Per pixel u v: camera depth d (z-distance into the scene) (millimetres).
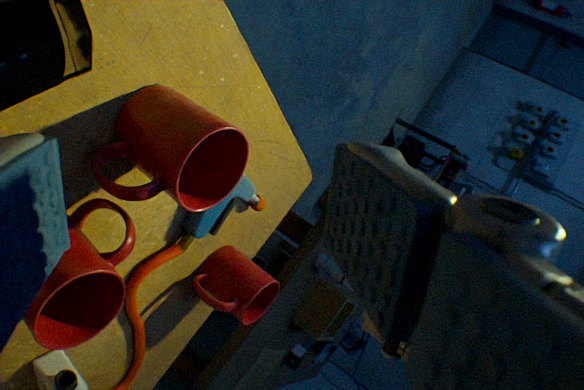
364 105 2984
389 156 72
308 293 1101
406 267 54
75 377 369
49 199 67
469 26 4261
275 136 555
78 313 314
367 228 65
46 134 287
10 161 54
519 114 3940
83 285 331
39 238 61
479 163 3860
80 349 443
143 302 502
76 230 306
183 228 493
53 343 273
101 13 273
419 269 55
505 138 3883
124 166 368
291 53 1944
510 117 3956
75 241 288
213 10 356
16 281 54
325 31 2075
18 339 356
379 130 3530
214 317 2016
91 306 319
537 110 3811
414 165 3730
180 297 570
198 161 380
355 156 73
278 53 1865
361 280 69
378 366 3372
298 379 1756
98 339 462
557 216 3426
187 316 616
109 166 354
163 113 313
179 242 482
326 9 1978
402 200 55
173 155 293
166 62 346
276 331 1051
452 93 4263
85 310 316
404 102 3702
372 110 3161
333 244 83
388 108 3433
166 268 506
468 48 4623
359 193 70
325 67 2265
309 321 1081
